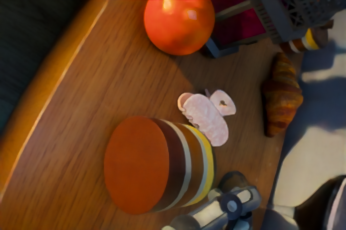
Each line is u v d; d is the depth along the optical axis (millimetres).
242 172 404
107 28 267
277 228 435
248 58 420
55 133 233
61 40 558
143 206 204
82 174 248
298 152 477
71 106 242
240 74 406
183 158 207
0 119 846
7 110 863
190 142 225
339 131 435
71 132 242
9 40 861
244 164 408
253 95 427
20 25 885
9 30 858
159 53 308
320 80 514
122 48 277
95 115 257
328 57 523
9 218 202
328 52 529
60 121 236
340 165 405
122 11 278
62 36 604
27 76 909
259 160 434
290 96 413
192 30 242
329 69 509
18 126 376
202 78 353
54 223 229
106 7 266
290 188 454
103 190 261
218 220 134
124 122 235
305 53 576
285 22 249
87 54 253
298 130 499
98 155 258
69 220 238
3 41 846
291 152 487
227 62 387
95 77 258
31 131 220
